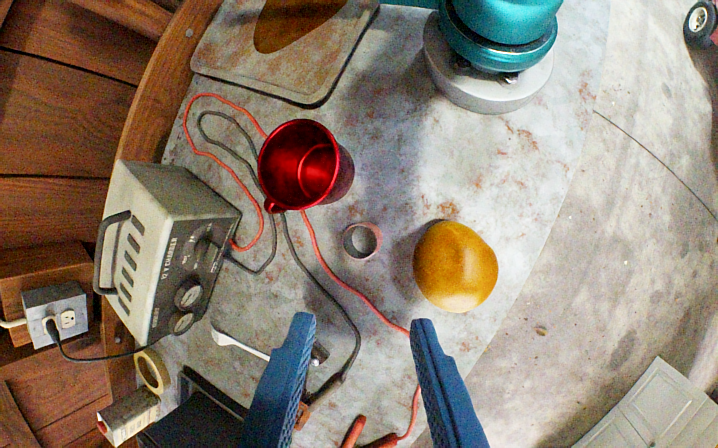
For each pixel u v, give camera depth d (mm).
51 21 129
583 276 1051
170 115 369
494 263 247
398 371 330
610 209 1002
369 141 319
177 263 271
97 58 249
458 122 296
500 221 294
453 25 195
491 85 242
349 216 330
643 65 867
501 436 1169
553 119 271
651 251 949
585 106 259
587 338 1054
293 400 90
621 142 960
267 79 338
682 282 891
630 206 972
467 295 240
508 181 289
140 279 248
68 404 325
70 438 304
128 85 337
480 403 1187
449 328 313
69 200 305
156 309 265
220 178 368
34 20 99
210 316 391
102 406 453
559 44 258
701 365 815
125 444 500
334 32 315
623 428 833
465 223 303
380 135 316
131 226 246
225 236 339
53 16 127
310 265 345
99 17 207
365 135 320
